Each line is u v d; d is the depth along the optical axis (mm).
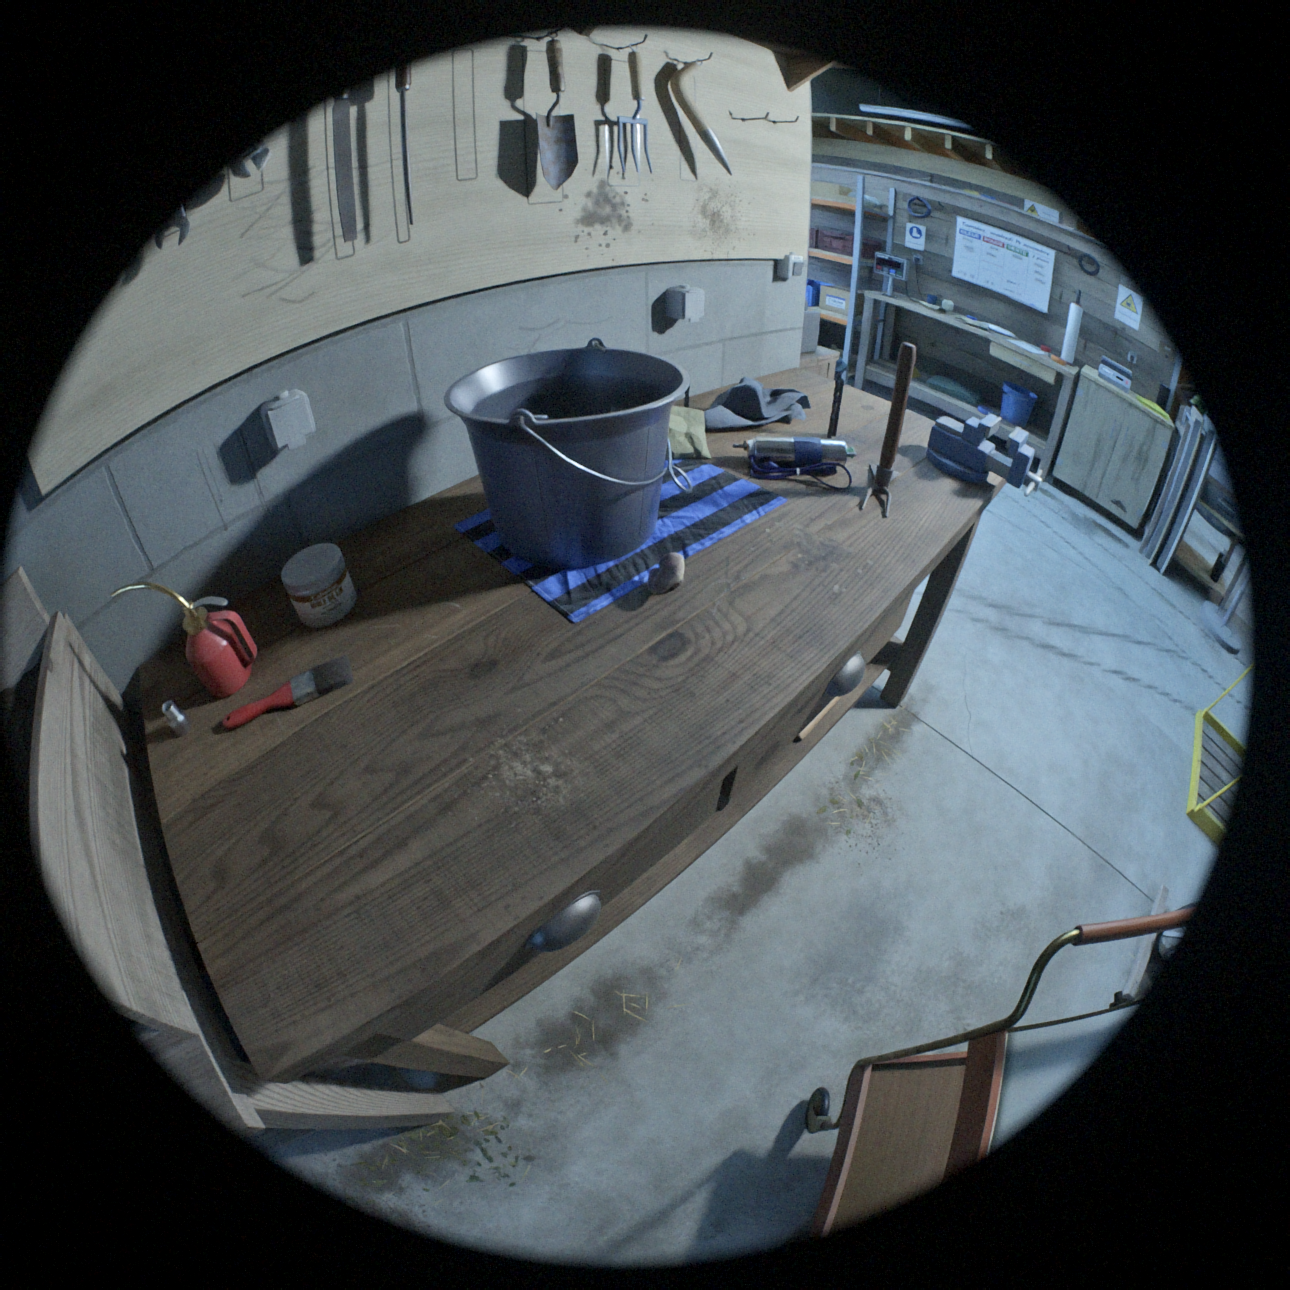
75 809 340
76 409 381
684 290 969
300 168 412
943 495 916
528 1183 749
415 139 485
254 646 607
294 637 677
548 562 749
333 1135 767
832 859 1332
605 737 565
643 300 975
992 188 3357
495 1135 839
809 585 726
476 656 646
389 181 513
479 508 876
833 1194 518
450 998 481
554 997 1105
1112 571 2231
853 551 781
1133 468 2272
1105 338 2236
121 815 450
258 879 436
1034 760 1481
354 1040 356
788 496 887
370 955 397
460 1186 723
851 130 3879
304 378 647
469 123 511
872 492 907
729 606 698
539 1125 867
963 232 2582
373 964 391
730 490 895
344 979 377
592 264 828
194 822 471
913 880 1261
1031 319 2649
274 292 517
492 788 524
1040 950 1036
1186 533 2687
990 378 3215
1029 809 1359
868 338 3389
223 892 419
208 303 455
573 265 806
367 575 764
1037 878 1194
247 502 686
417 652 652
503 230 684
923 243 2920
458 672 629
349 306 610
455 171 563
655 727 573
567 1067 979
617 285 914
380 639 670
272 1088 385
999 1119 317
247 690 610
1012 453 854
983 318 2961
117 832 416
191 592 679
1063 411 2519
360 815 497
